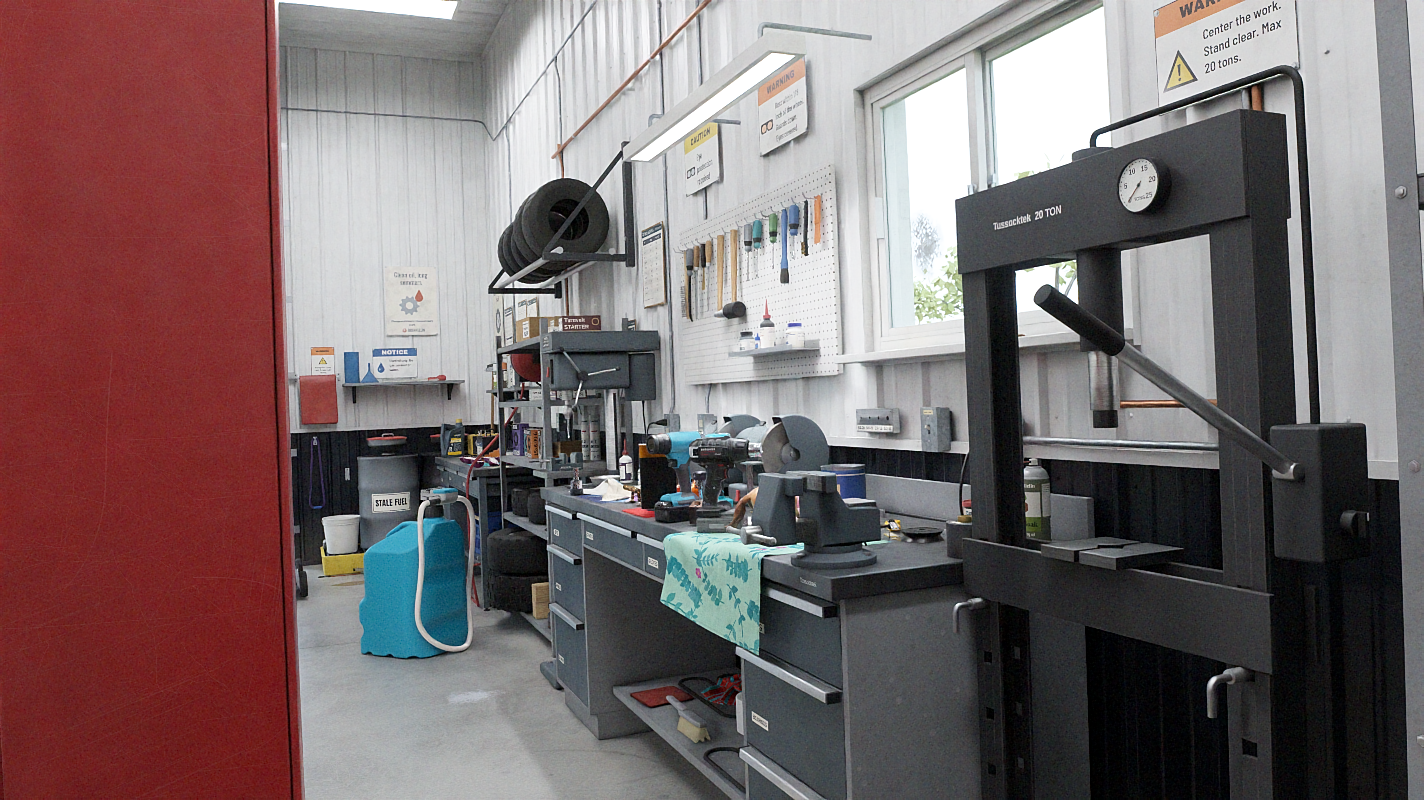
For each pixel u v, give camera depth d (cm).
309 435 798.5
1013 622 193.9
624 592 365.4
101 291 82.0
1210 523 182.8
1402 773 152.4
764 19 351.8
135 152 83.2
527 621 562.7
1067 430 219.0
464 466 627.5
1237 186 135.7
